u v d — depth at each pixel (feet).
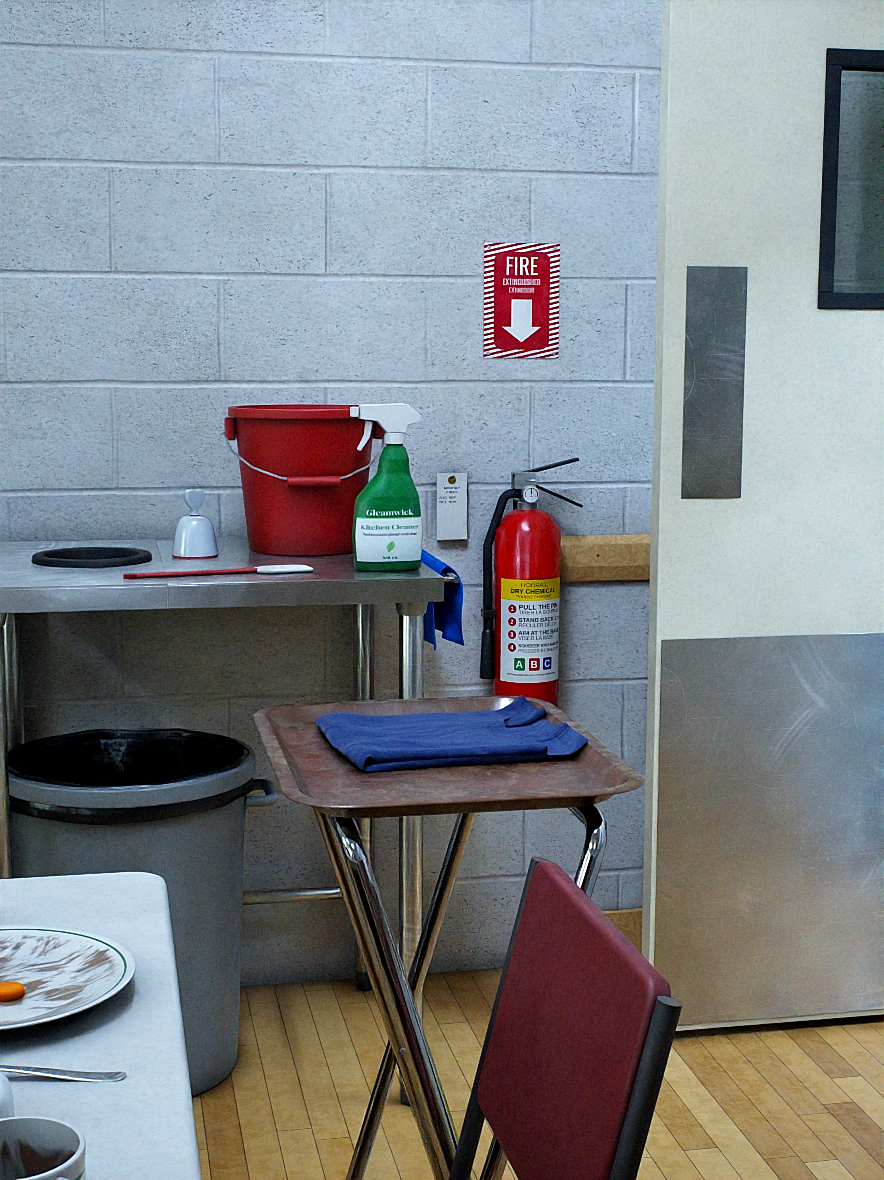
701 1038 10.068
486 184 10.434
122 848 8.806
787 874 10.018
